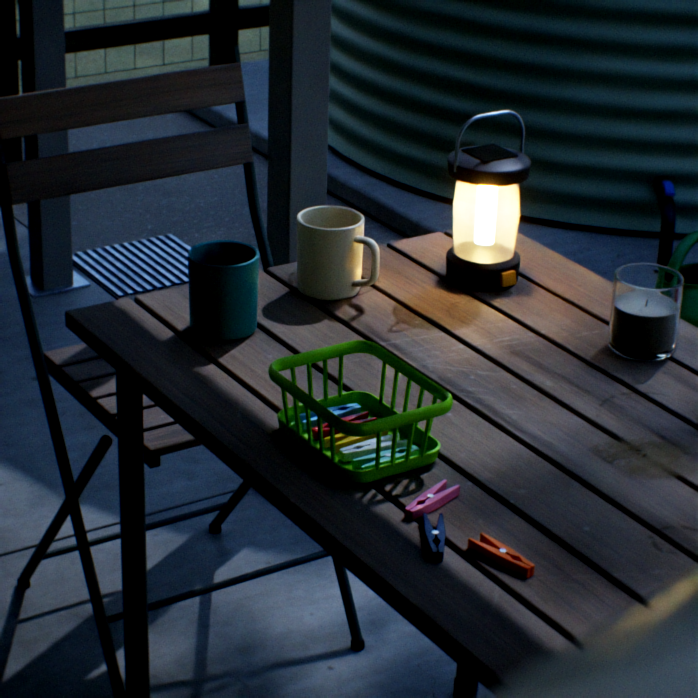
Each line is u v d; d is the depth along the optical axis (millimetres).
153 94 2656
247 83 5336
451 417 1912
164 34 5516
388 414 1891
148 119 5192
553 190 4273
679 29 4064
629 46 4085
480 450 1846
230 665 2740
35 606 2871
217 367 2009
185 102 2685
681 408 1947
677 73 4094
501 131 4294
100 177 2625
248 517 3148
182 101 2682
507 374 2012
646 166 4193
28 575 2884
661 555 1667
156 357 2027
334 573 2989
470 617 1564
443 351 2063
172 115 5233
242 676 2715
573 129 4198
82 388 2549
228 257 2104
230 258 2104
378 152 4580
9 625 2820
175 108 2677
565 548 1685
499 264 2218
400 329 2116
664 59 4097
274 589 2939
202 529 3106
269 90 2961
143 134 5066
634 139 4170
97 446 2498
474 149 2204
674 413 1941
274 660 2756
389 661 2762
